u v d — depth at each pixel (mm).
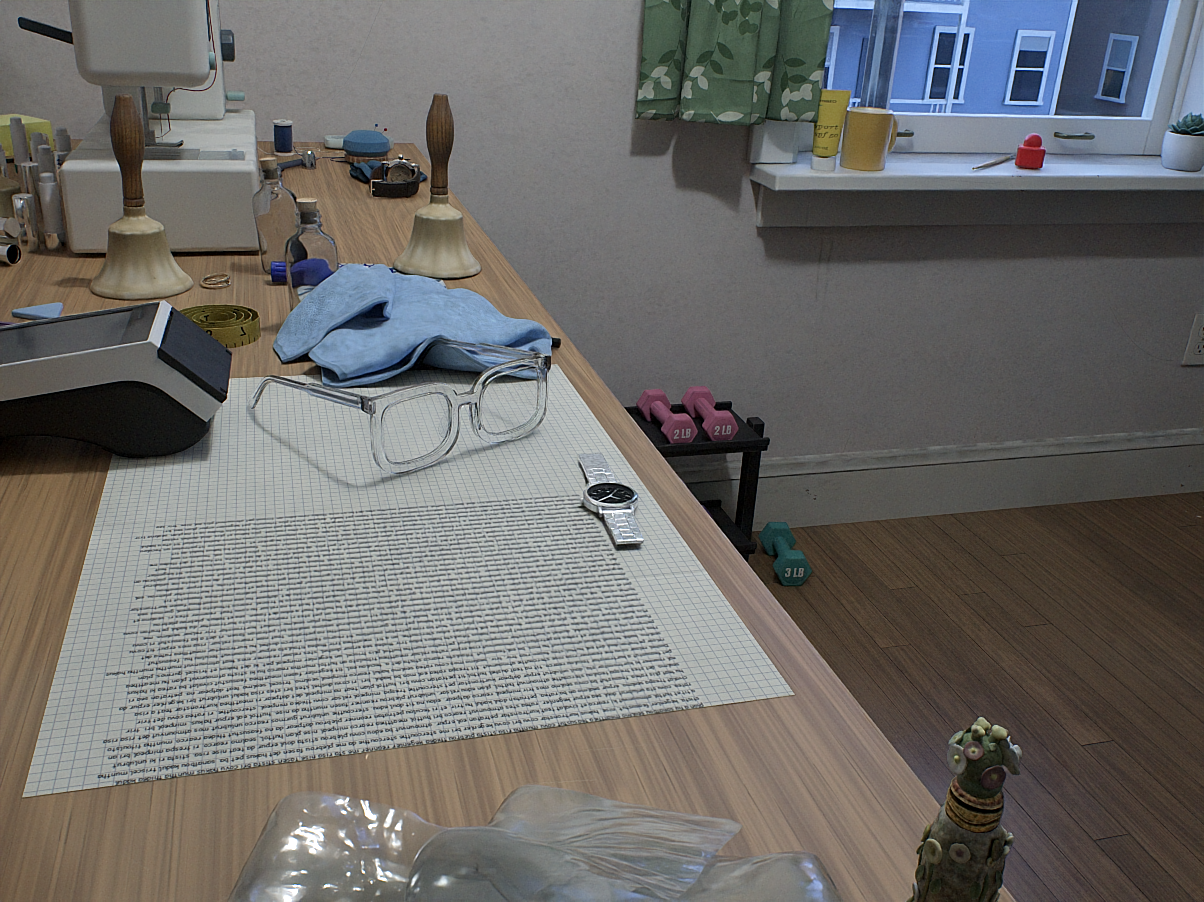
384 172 1448
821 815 410
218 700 452
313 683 466
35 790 400
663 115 1817
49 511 591
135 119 910
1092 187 2030
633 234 1943
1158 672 1860
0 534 566
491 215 1862
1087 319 2282
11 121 1328
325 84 1711
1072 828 1505
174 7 985
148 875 367
